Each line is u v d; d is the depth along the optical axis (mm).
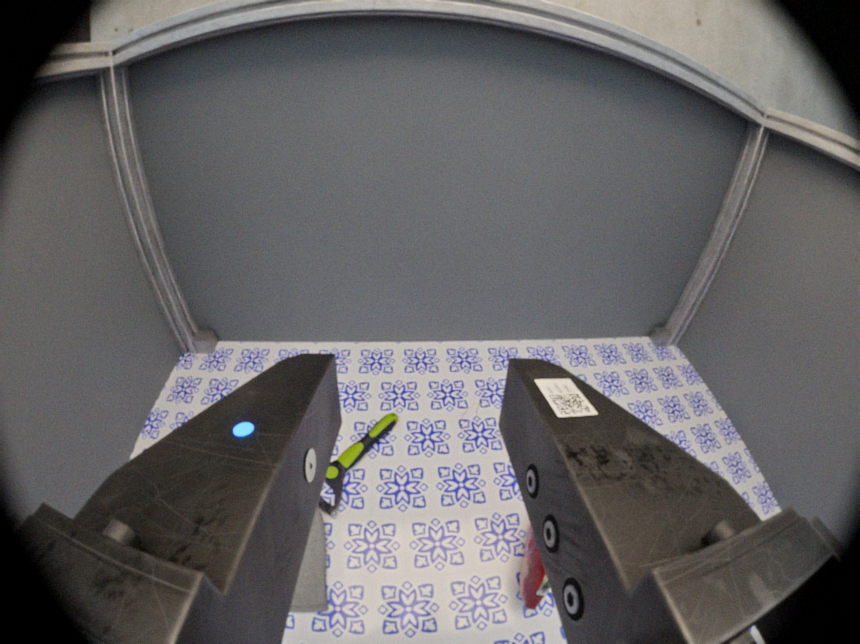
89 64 186
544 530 58
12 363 172
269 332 606
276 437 57
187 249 471
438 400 546
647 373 621
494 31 323
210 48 284
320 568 310
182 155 372
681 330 668
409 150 425
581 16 278
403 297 585
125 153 314
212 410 62
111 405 350
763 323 443
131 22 266
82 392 291
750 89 412
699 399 563
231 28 258
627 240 544
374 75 353
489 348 655
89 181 281
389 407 527
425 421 511
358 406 524
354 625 270
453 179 458
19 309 186
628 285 612
